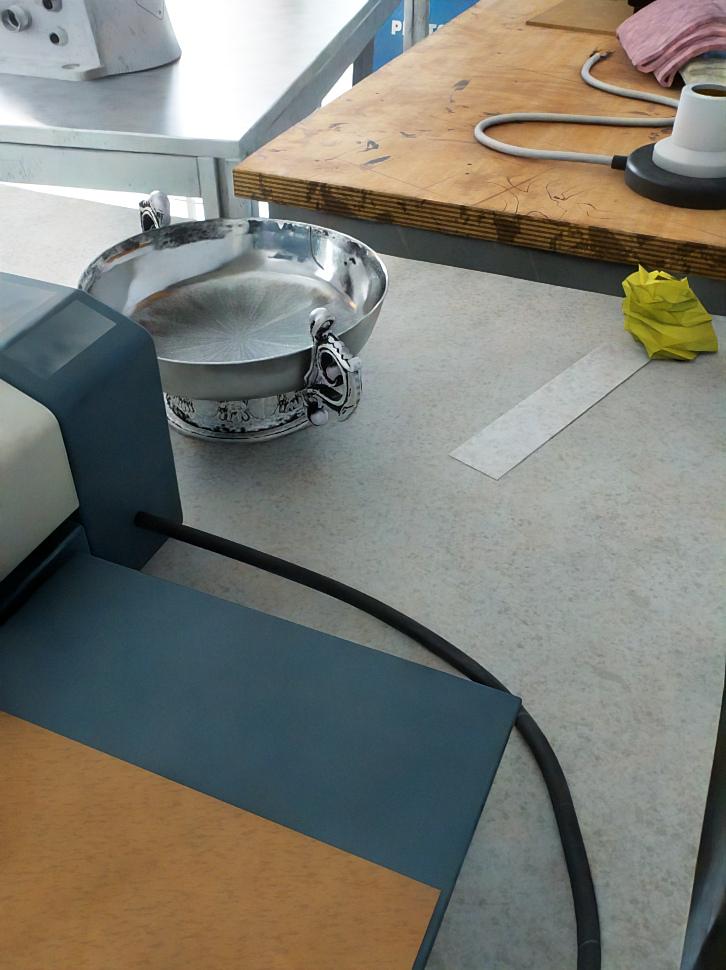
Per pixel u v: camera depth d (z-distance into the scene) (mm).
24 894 225
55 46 913
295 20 1090
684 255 589
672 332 502
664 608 365
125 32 905
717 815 648
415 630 348
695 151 625
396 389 489
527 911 271
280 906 222
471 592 373
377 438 455
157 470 368
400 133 745
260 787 248
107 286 470
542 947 263
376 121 769
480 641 352
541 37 982
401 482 428
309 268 505
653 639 353
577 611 364
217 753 256
